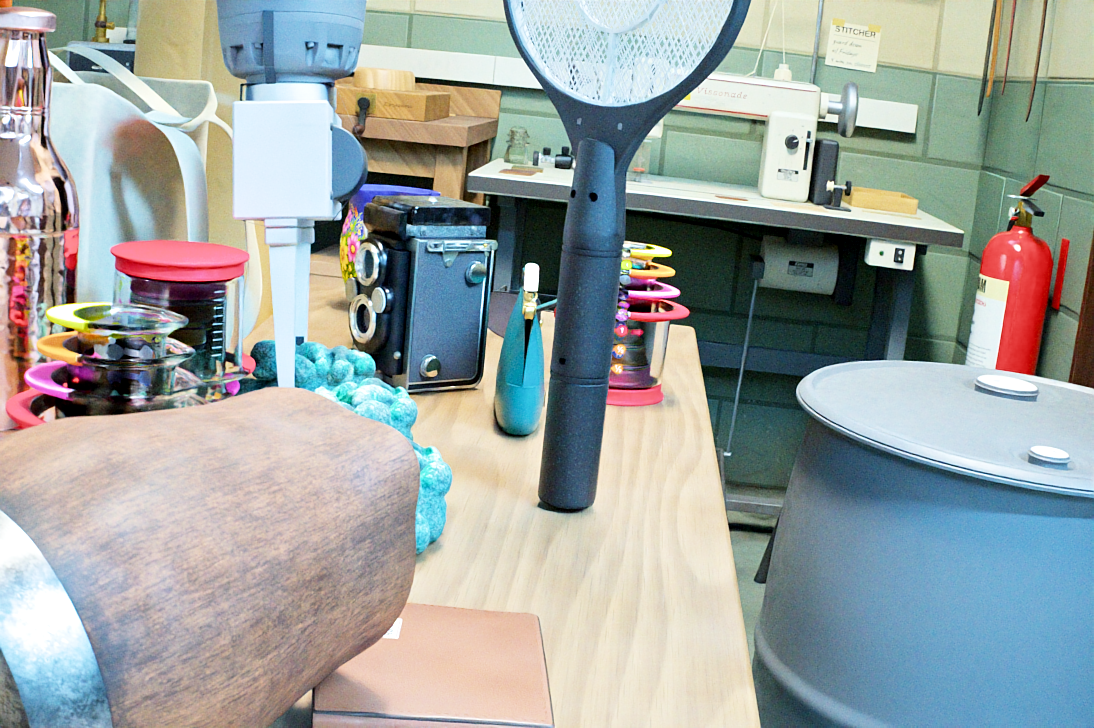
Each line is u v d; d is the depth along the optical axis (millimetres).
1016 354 2480
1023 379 1459
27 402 608
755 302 3345
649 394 1042
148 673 350
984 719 1097
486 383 1056
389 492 454
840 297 3050
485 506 764
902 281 2907
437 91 3270
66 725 332
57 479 364
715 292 3349
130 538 359
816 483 1233
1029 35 2867
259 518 399
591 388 747
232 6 853
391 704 478
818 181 2901
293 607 402
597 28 722
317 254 3058
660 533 748
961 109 3200
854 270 3035
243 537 389
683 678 565
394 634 533
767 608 1313
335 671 499
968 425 1209
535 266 917
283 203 839
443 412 957
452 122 2836
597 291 734
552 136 3295
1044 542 1070
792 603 1244
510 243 2957
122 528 359
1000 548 1081
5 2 1310
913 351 3340
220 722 374
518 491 797
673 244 3331
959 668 1100
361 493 444
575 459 755
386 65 3253
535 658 529
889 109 3181
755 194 3018
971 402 1309
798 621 1231
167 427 409
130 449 385
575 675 558
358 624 448
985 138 3200
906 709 1128
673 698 545
